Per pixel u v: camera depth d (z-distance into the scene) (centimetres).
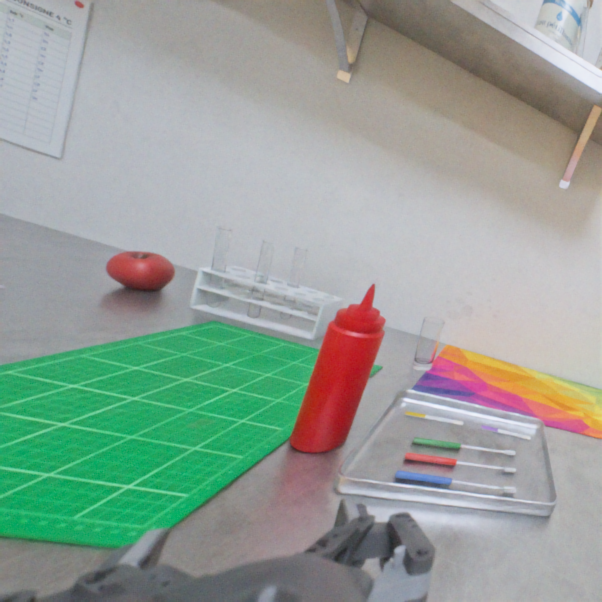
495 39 54.0
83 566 19.9
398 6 55.8
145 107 58.1
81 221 59.1
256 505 27.1
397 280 74.1
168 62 57.7
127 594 5.5
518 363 85.3
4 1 51.4
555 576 31.5
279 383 41.9
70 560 19.9
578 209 80.9
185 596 8.3
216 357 42.0
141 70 57.0
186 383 36.0
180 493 25.4
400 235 72.3
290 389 41.6
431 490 33.2
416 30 61.0
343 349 32.5
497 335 82.4
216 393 36.3
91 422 28.0
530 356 85.7
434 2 50.9
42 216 57.7
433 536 30.5
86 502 22.6
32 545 19.9
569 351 88.2
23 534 19.9
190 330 45.2
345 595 9.6
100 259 54.4
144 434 28.8
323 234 68.7
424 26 58.6
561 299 84.6
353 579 10.9
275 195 65.3
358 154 67.3
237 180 63.4
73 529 21.0
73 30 53.8
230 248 65.3
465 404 52.1
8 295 38.7
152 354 38.2
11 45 52.5
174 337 42.5
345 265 70.9
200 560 22.3
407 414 45.7
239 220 64.7
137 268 48.1
